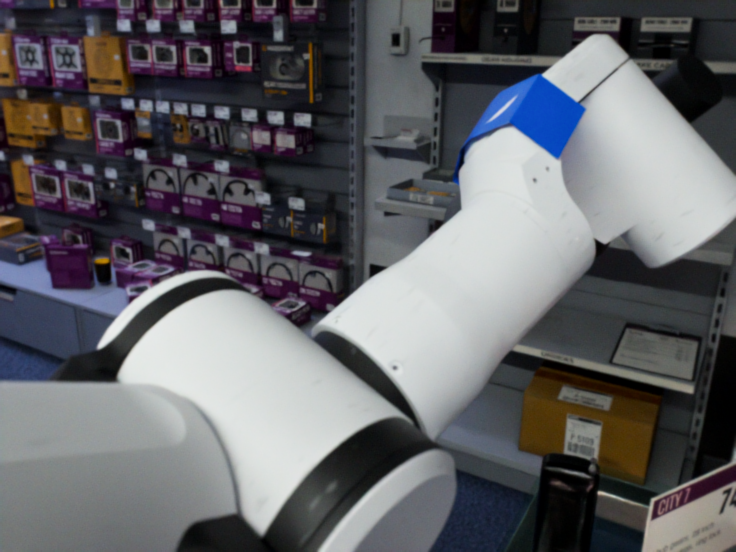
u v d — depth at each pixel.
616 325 2.248
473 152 0.356
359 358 0.277
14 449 0.163
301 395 0.227
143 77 3.041
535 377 2.227
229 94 2.823
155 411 0.212
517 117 0.329
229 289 0.273
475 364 0.290
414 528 0.228
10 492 0.154
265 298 2.923
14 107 3.389
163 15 2.651
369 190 2.694
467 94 2.348
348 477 0.204
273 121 2.455
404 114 2.525
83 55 2.967
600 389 2.155
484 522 2.096
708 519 0.587
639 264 2.216
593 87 0.349
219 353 0.240
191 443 0.206
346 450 0.211
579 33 1.953
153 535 0.180
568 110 0.339
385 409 0.235
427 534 0.242
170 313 0.254
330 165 2.670
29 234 3.579
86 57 2.938
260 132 2.574
